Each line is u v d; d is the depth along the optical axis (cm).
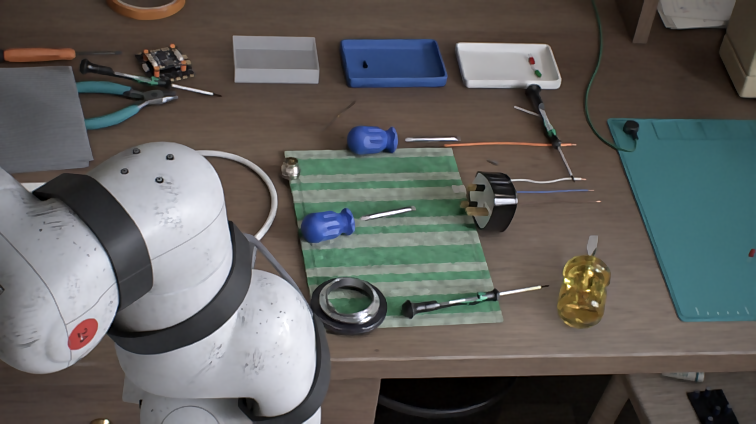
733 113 163.2
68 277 77.3
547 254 142.8
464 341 133.0
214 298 87.3
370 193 145.7
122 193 80.4
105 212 79.4
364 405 138.3
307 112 154.6
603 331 136.0
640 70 167.2
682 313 138.5
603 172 153.0
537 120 158.1
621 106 161.7
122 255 79.2
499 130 156.1
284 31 164.7
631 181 152.1
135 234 79.5
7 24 159.7
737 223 149.2
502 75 162.9
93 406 133.5
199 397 93.7
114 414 134.7
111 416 134.8
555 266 141.6
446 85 160.8
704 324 138.2
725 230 148.1
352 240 140.4
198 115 152.1
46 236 78.3
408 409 187.8
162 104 152.7
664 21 174.6
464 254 140.8
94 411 134.0
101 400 133.1
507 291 136.9
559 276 140.7
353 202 144.4
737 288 142.1
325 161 148.4
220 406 98.3
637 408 172.2
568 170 151.9
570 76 164.7
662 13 175.8
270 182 144.9
